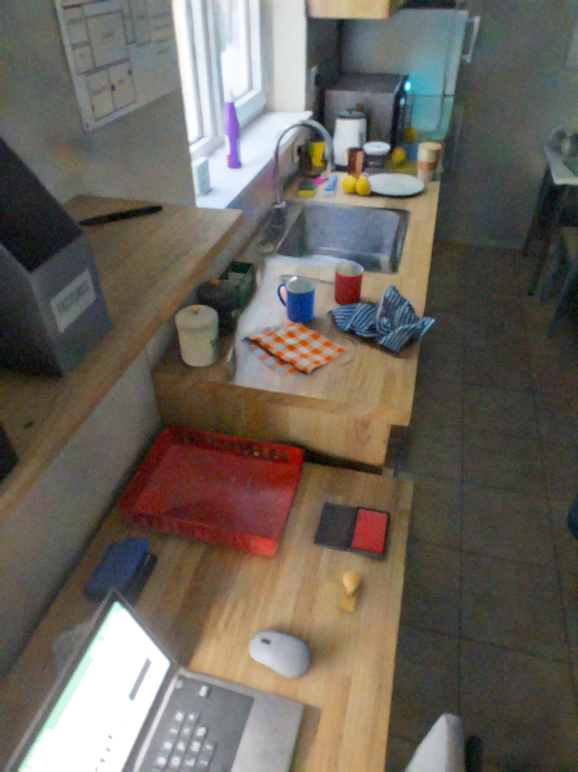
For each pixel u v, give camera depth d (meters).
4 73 0.737
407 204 2.107
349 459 1.315
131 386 1.225
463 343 2.963
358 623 0.990
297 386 1.249
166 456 1.306
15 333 0.513
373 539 1.112
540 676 1.622
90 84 0.913
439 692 1.588
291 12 2.121
